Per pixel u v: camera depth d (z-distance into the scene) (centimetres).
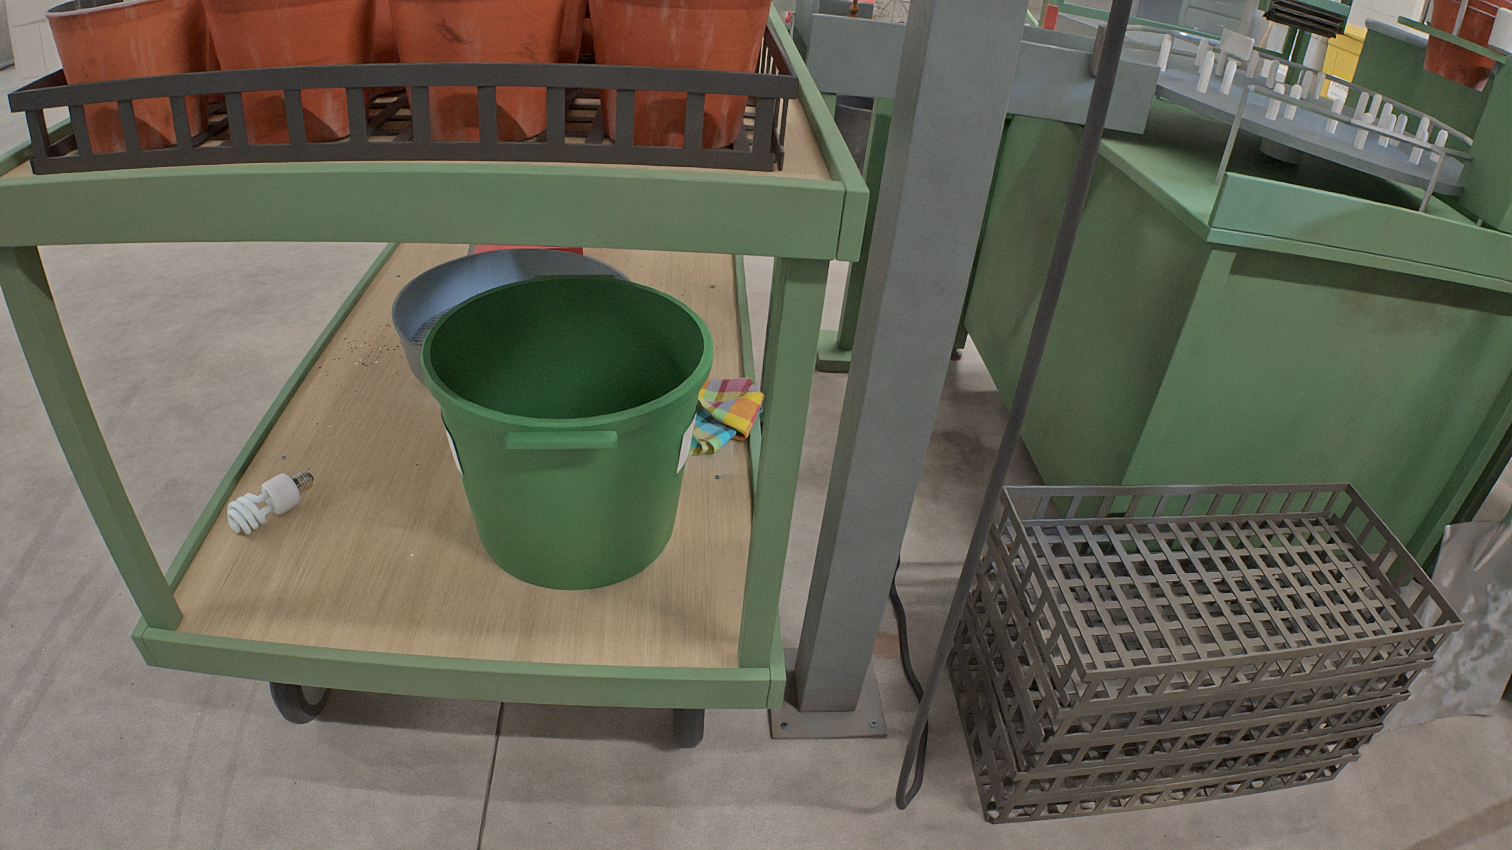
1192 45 343.7
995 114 67.3
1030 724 91.3
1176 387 106.9
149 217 48.7
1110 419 123.8
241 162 52.3
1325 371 111.3
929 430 86.1
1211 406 113.2
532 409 101.5
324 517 93.3
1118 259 122.2
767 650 80.7
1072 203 47.4
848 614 101.6
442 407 79.4
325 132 55.3
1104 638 102.1
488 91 52.0
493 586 88.3
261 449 101.7
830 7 124.3
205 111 57.0
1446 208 130.5
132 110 48.6
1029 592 108.0
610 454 77.6
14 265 50.4
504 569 90.2
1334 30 137.6
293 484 91.9
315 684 77.9
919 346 80.1
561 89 52.6
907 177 70.1
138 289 191.2
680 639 85.6
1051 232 146.5
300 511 93.5
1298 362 109.9
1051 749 89.5
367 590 85.2
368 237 51.6
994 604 104.9
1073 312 137.4
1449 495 128.4
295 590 83.5
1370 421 118.0
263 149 52.0
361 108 51.4
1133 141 122.9
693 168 56.8
